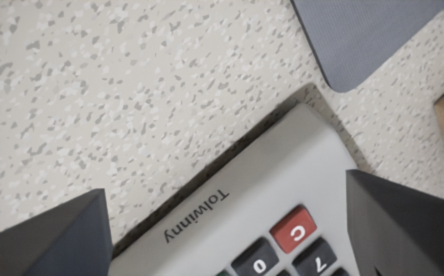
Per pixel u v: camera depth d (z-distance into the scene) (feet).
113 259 1.278
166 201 1.274
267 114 1.299
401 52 1.414
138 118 1.144
